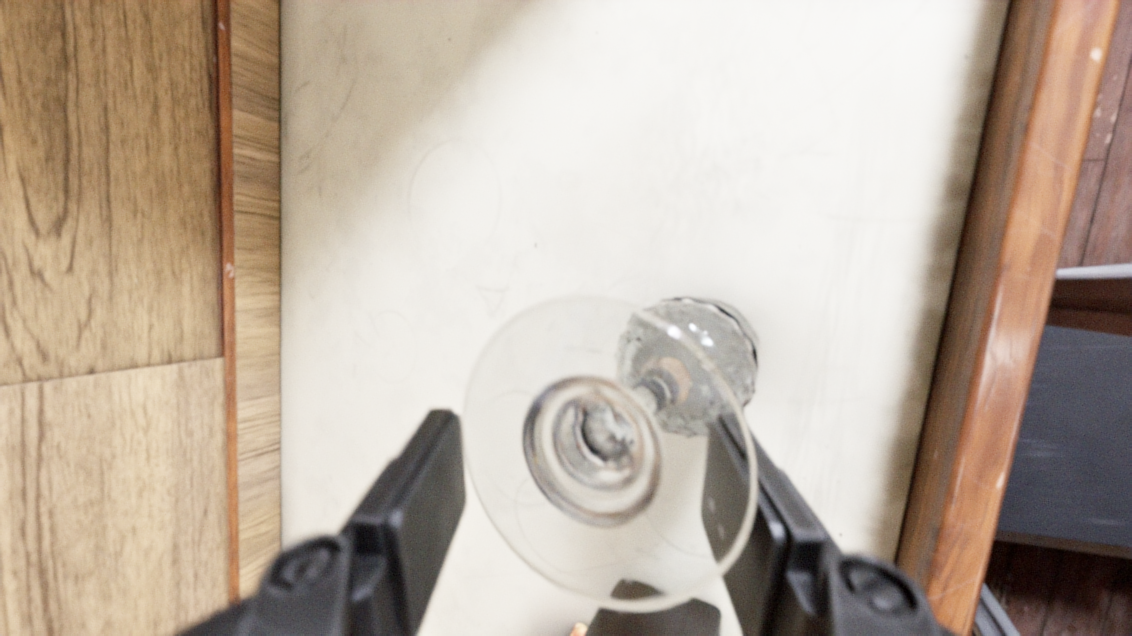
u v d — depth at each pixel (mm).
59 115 287
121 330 328
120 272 323
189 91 345
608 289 256
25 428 285
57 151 288
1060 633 797
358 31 339
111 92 307
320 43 362
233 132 364
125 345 332
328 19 355
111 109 308
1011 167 149
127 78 313
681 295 236
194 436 372
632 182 244
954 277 182
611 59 244
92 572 325
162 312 349
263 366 411
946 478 163
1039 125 142
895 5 184
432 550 86
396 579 73
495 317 297
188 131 348
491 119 286
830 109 197
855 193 195
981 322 155
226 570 411
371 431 369
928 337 187
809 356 209
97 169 306
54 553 305
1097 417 582
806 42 200
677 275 236
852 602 57
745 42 212
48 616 307
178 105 340
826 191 201
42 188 284
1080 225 745
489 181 291
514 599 308
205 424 379
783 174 208
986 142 170
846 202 197
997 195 155
